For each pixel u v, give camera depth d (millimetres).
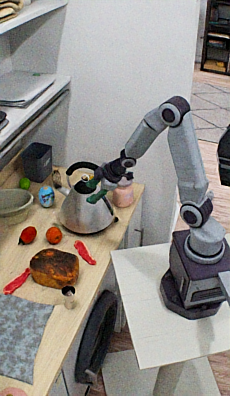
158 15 1314
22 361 1088
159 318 1212
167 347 1127
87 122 1703
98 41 1452
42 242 1499
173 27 1324
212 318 1209
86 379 1521
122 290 1301
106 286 1707
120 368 1990
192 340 1145
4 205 1640
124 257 1421
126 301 1265
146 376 1952
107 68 1513
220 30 5431
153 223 1938
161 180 1763
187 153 987
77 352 1459
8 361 1085
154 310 1237
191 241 1121
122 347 2112
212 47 5264
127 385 1908
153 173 1754
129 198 1644
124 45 1430
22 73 1616
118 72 1509
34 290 1314
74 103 1664
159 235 1975
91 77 1561
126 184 1600
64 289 1240
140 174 1781
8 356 1099
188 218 1076
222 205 3115
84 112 1676
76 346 1425
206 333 1164
